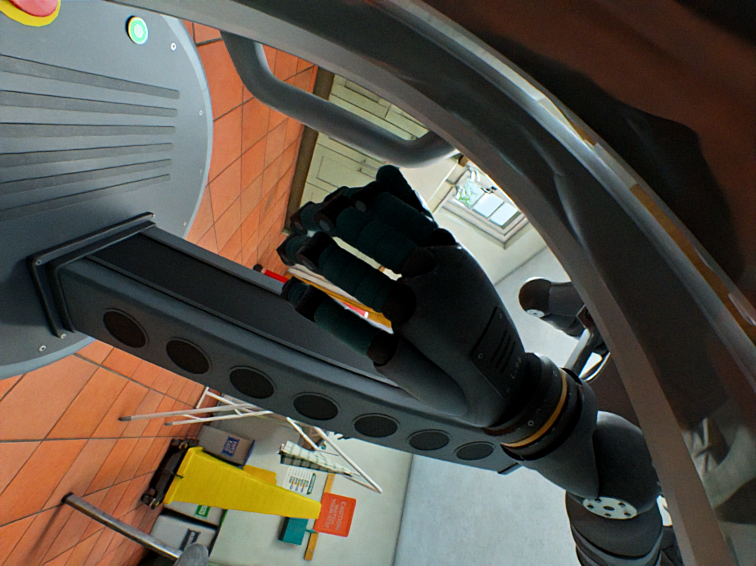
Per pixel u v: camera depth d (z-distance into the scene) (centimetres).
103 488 79.9
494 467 35.3
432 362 11.6
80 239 22.9
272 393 27.5
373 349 11.0
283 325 29.5
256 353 24.9
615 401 38.2
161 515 160.8
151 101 24.3
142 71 21.6
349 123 17.1
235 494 139.1
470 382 12.1
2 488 41.7
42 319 22.2
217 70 56.7
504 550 140.8
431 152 16.8
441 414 29.4
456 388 12.1
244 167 97.3
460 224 235.6
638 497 11.2
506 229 241.5
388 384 29.6
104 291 21.6
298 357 27.0
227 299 28.3
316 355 28.2
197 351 24.8
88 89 18.0
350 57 11.1
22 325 20.4
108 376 64.8
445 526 192.4
